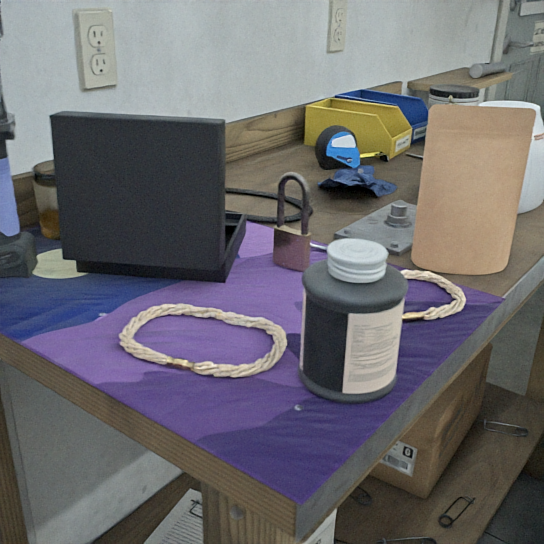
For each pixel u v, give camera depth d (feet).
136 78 3.383
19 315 2.261
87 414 3.778
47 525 3.770
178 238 2.350
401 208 3.019
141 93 3.437
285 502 1.549
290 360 2.048
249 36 3.983
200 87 3.771
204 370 1.949
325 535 3.522
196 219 2.316
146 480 4.395
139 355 2.017
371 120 4.162
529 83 8.551
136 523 4.232
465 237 2.591
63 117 2.238
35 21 2.854
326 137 3.826
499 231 2.604
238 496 1.656
